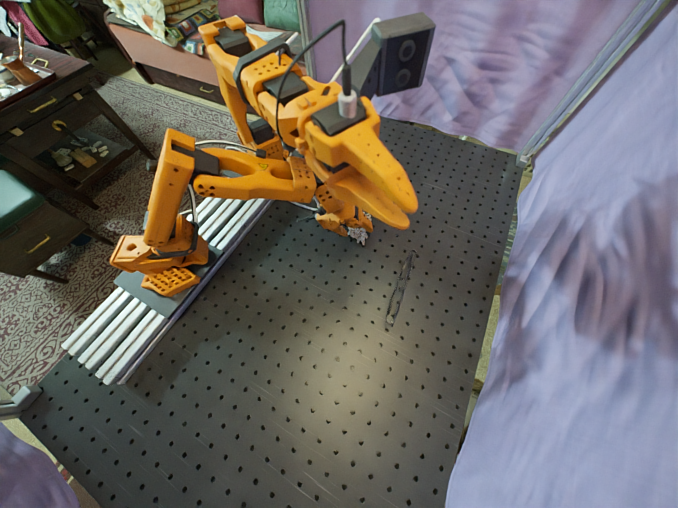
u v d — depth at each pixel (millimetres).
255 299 405
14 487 264
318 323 383
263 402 334
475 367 346
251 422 324
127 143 1727
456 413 321
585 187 304
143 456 310
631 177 237
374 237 456
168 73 1889
